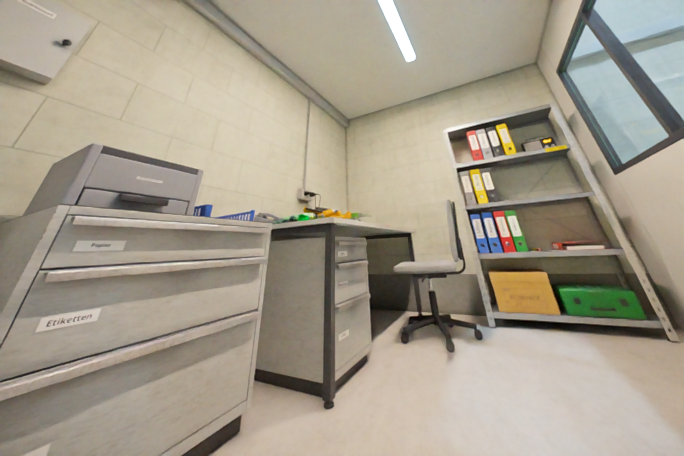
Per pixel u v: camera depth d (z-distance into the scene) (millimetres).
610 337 1477
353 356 1193
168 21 1585
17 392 473
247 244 1025
